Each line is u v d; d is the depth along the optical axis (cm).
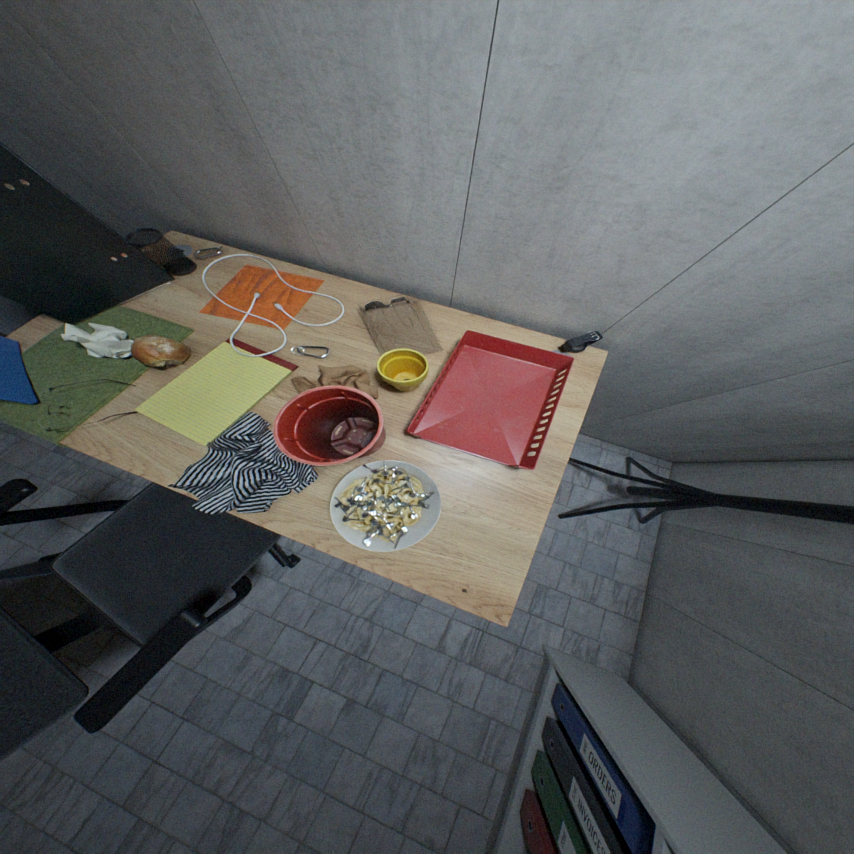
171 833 75.1
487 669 90.8
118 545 64.2
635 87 24.4
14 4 35.0
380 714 85.8
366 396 36.3
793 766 54.5
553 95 26.6
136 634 57.9
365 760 81.6
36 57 40.8
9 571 71.4
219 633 93.2
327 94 32.9
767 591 71.3
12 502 50.3
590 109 26.7
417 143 34.6
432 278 58.1
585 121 27.6
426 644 93.2
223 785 78.9
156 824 75.7
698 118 24.9
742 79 22.2
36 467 114.7
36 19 35.8
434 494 42.1
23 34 38.2
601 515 111.5
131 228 82.4
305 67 31.1
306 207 51.0
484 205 39.3
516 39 24.1
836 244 30.2
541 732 78.8
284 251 67.0
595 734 68.0
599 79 24.7
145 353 50.2
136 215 74.2
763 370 51.3
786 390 54.3
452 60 26.7
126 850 73.7
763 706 61.9
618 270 41.9
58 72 41.9
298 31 28.4
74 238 49.3
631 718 70.9
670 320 47.6
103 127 49.2
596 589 100.8
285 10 27.3
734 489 91.8
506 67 25.9
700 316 44.8
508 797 76.8
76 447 48.1
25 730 40.3
